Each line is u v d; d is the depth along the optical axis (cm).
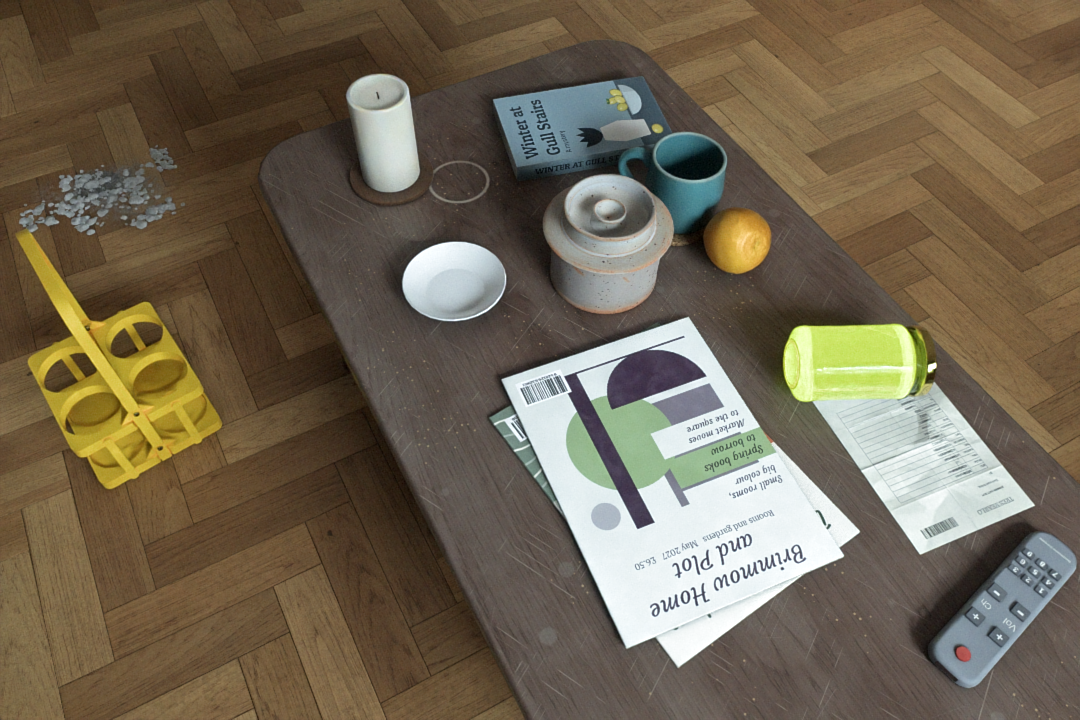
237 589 117.2
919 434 83.2
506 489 79.6
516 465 81.1
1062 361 140.2
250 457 129.0
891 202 161.2
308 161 105.3
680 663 70.2
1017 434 83.4
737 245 89.9
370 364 87.7
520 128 105.6
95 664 111.3
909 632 72.2
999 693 69.4
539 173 103.1
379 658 111.9
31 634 113.5
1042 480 80.5
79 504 124.4
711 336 90.1
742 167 105.1
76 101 176.7
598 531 76.4
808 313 91.9
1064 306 146.9
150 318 130.8
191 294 147.2
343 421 132.7
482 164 105.1
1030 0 199.8
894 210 160.0
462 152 106.4
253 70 183.1
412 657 112.0
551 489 79.2
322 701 108.8
